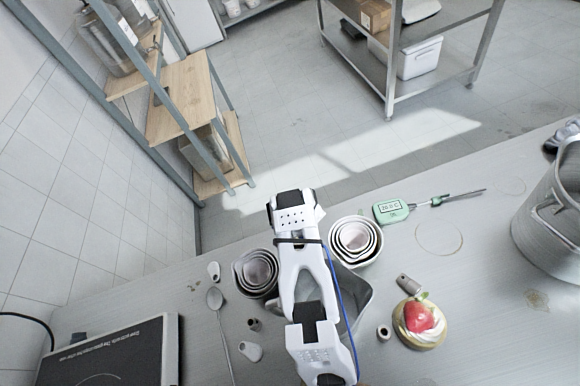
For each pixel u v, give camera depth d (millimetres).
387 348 437
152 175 1453
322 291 280
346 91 2182
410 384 404
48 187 811
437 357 412
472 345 408
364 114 1970
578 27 1833
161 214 1395
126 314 620
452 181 568
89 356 520
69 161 928
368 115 1952
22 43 920
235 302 558
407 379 408
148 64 1268
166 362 479
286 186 1801
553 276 427
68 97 1040
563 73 1657
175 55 2918
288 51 2849
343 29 2432
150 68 1232
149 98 1795
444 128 1687
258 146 2119
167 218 1440
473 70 1697
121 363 493
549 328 393
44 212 769
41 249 722
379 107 1965
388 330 419
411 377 408
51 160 857
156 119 1554
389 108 1773
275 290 548
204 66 1769
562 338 383
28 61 917
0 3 892
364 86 2151
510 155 562
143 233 1186
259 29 3396
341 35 2382
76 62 1080
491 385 378
